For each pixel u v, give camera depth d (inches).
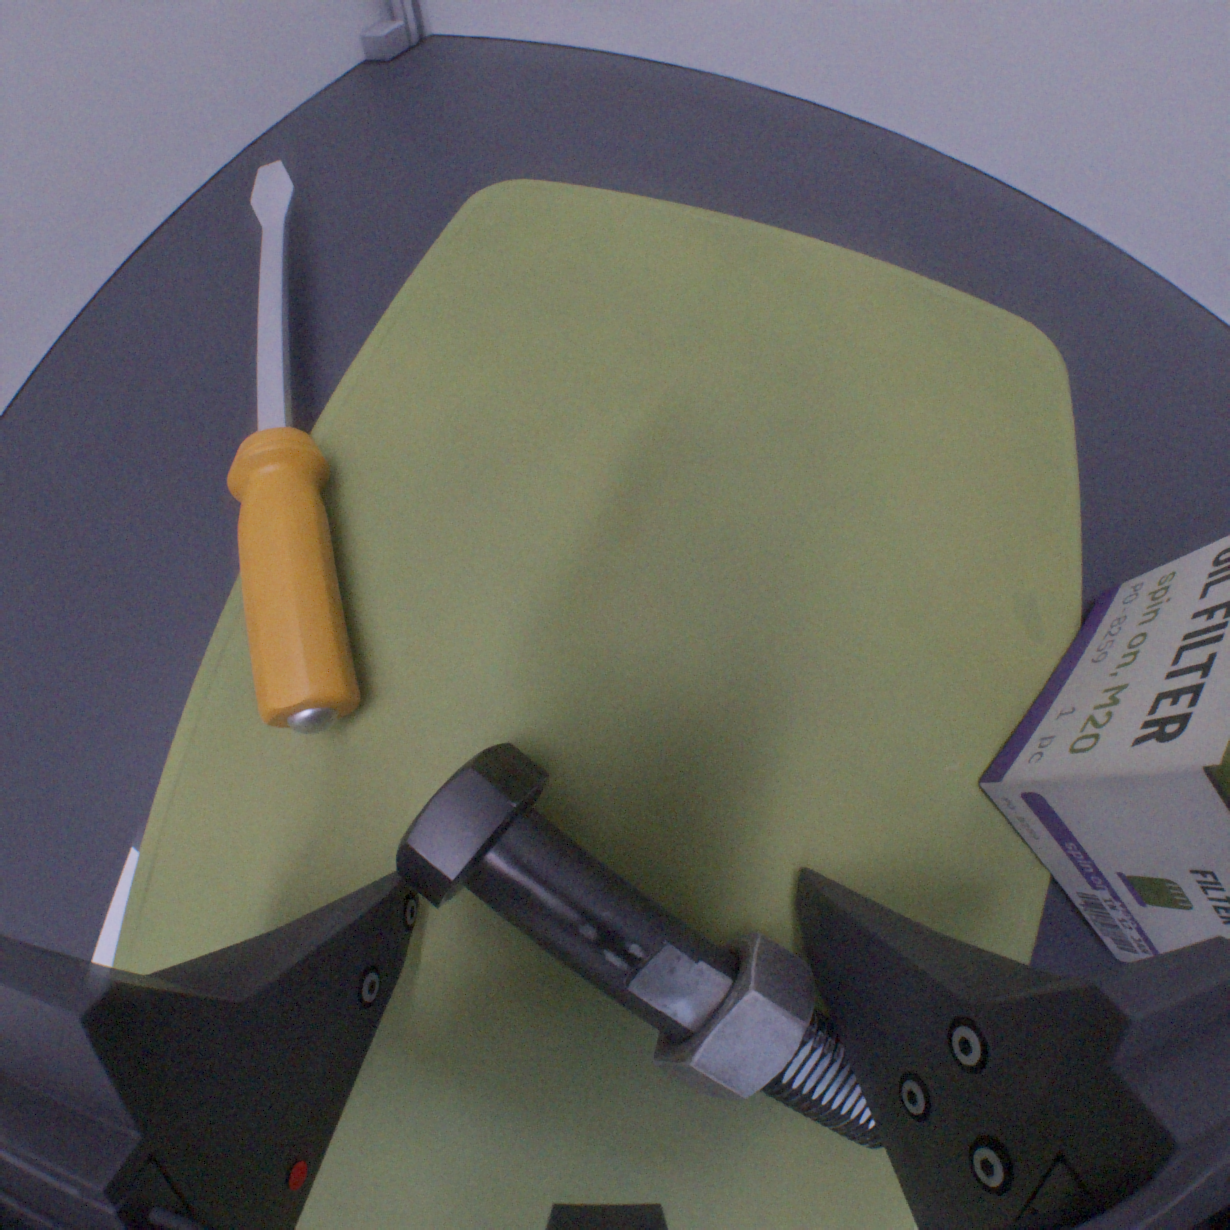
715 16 7.54
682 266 6.69
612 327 6.35
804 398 6.09
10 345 5.97
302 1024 2.60
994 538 5.63
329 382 6.25
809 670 5.20
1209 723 2.59
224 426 6.09
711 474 5.78
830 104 8.31
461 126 7.99
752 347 6.29
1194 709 2.81
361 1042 3.16
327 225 7.20
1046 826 4.21
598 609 5.35
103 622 5.34
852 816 4.81
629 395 6.05
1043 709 4.77
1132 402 6.47
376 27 8.55
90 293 6.93
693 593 5.41
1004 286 7.01
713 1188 3.73
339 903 3.50
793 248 6.87
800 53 7.62
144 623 5.34
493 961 4.41
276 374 5.42
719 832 4.78
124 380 6.39
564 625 5.31
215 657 5.16
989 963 2.58
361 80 8.83
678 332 6.34
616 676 5.17
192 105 6.64
